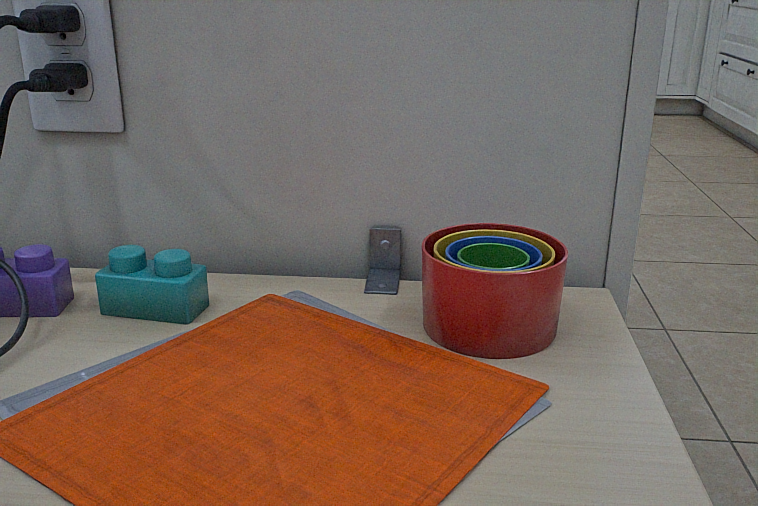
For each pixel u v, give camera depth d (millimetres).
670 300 1964
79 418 384
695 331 1803
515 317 436
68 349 457
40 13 490
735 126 3882
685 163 3324
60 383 418
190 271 494
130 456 354
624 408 398
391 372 428
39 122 556
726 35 3809
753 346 1728
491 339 441
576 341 468
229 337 467
